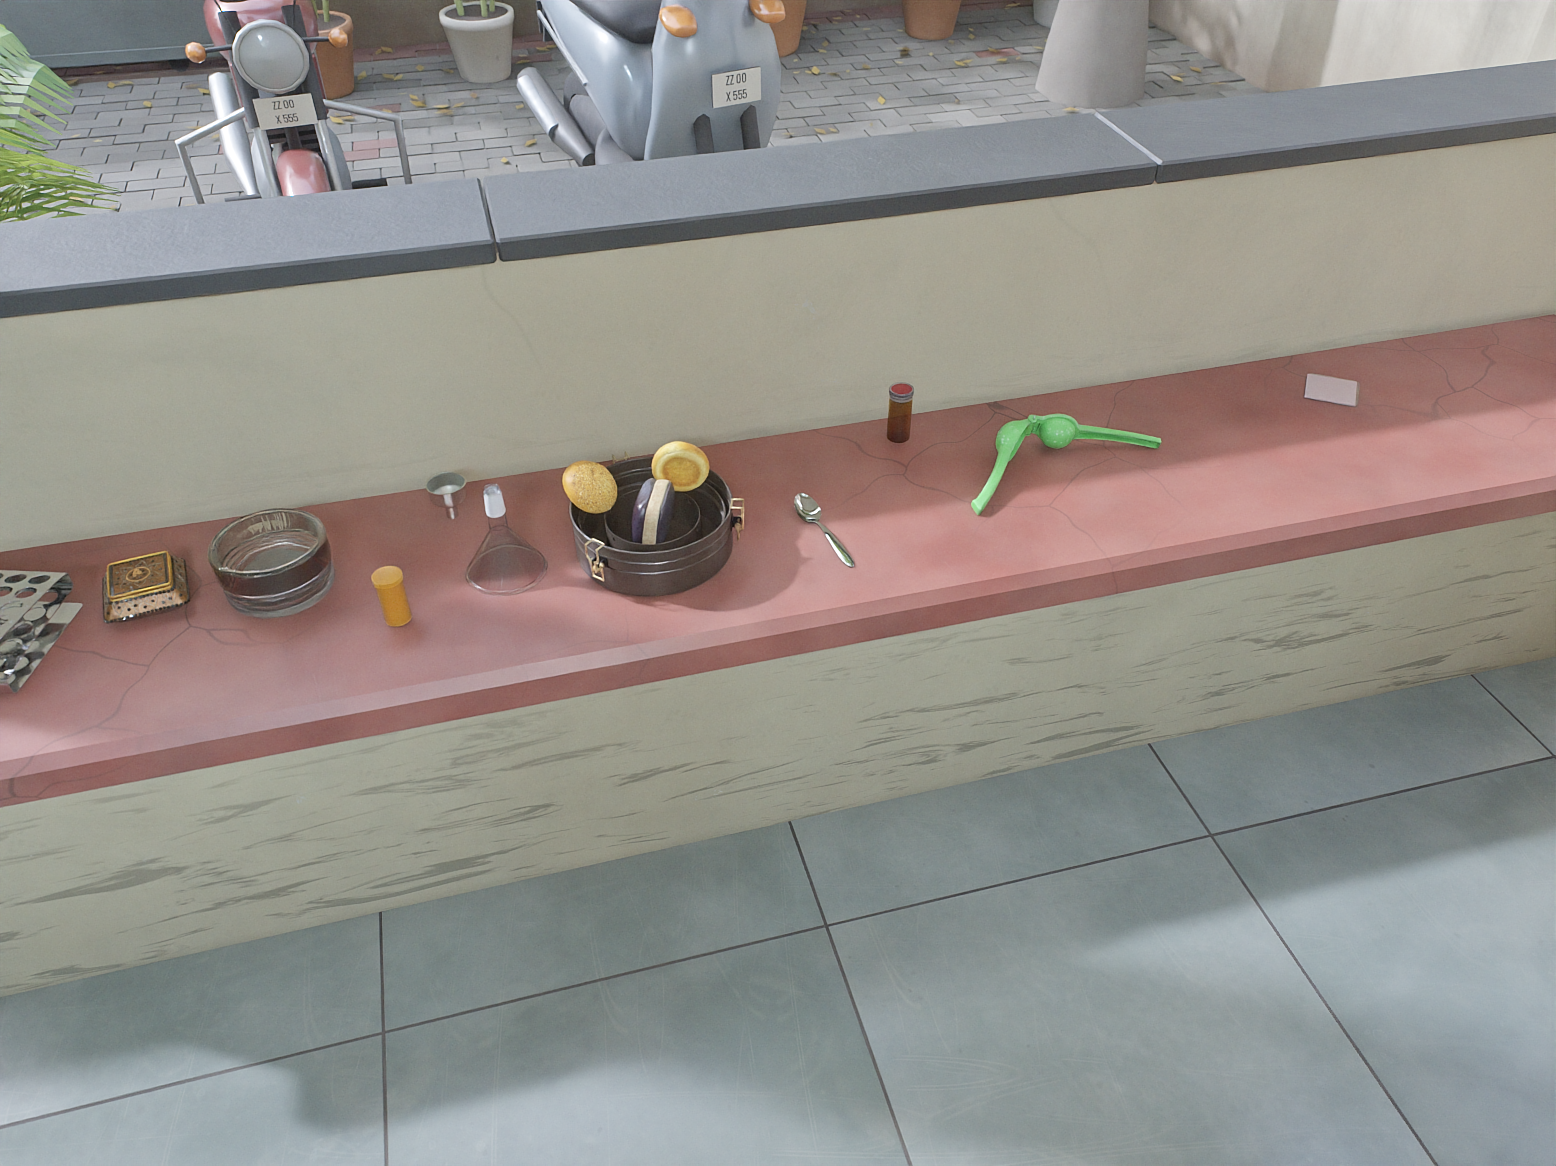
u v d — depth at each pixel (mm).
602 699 1601
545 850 1757
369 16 6026
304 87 3405
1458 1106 1530
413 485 1765
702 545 1550
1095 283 1860
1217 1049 1585
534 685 1486
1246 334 2002
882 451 1825
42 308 1452
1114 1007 1630
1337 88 1949
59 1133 1509
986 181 1679
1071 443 1840
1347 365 2010
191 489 1679
